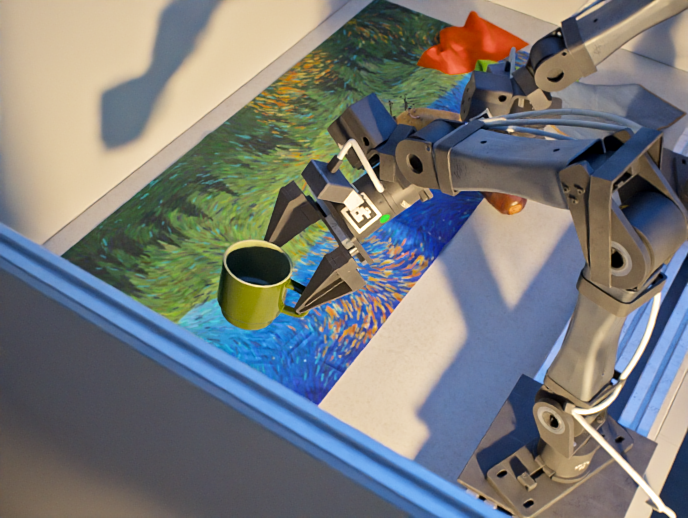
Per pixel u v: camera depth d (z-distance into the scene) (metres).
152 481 0.572
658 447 1.142
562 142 0.824
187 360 0.451
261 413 0.432
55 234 1.445
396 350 1.228
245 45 1.583
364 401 1.168
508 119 0.966
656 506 0.962
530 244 1.382
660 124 1.600
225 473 0.492
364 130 0.978
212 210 1.402
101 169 1.382
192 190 1.432
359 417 1.150
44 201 1.299
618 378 0.957
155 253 1.333
